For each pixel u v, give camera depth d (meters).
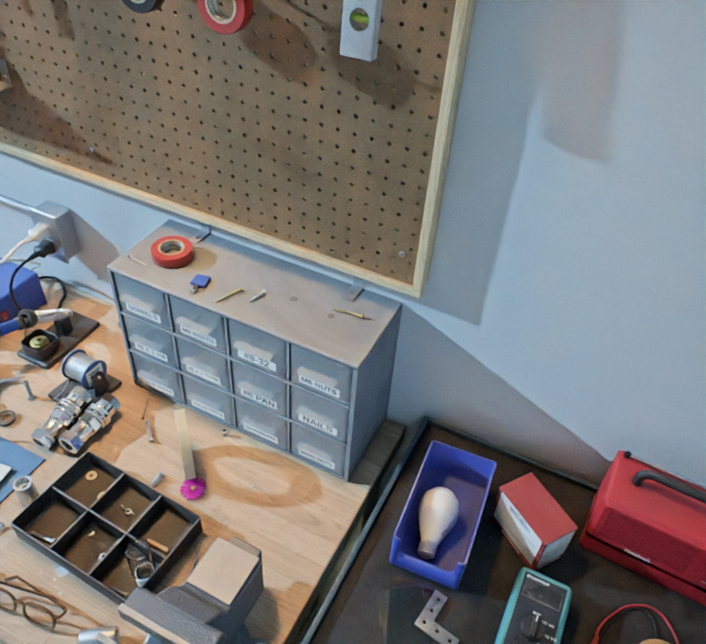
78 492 1.099
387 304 1.061
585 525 1.025
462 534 1.014
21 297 1.366
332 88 0.870
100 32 0.991
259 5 0.847
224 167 1.038
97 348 1.349
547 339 0.983
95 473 1.126
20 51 1.092
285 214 1.038
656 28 0.687
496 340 1.028
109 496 1.078
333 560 1.060
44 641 0.927
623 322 0.908
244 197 1.056
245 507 1.100
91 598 0.975
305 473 1.155
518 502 0.975
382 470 1.182
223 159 1.029
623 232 0.832
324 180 0.964
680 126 0.731
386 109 0.852
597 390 0.996
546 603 0.907
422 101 0.824
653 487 0.951
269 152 0.980
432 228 0.926
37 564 1.008
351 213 0.978
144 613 0.797
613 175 0.796
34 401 1.240
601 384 0.986
